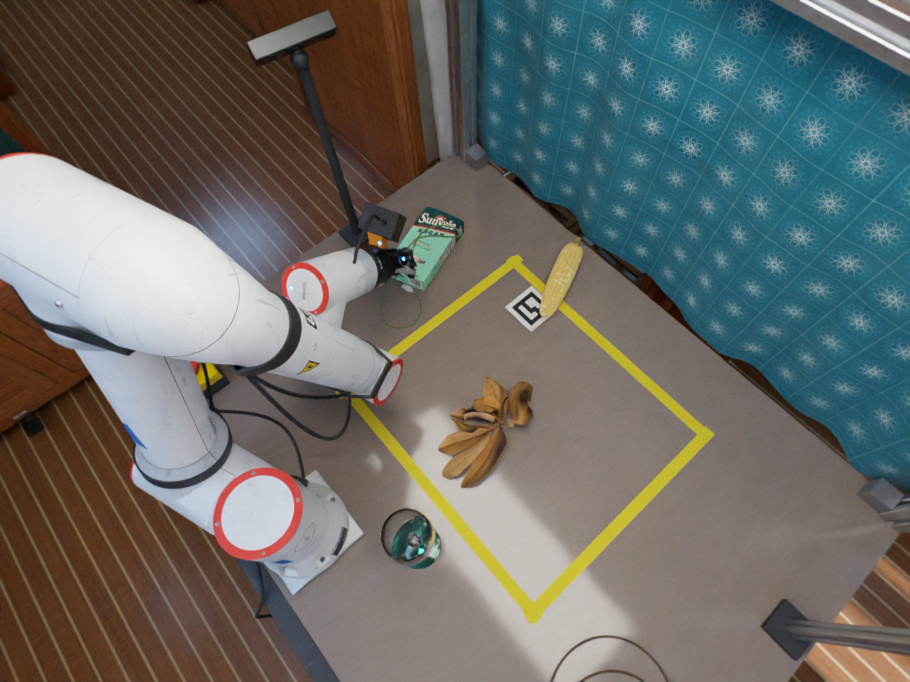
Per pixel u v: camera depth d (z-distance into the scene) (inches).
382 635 33.06
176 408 24.39
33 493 67.08
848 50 22.64
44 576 62.98
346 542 35.00
